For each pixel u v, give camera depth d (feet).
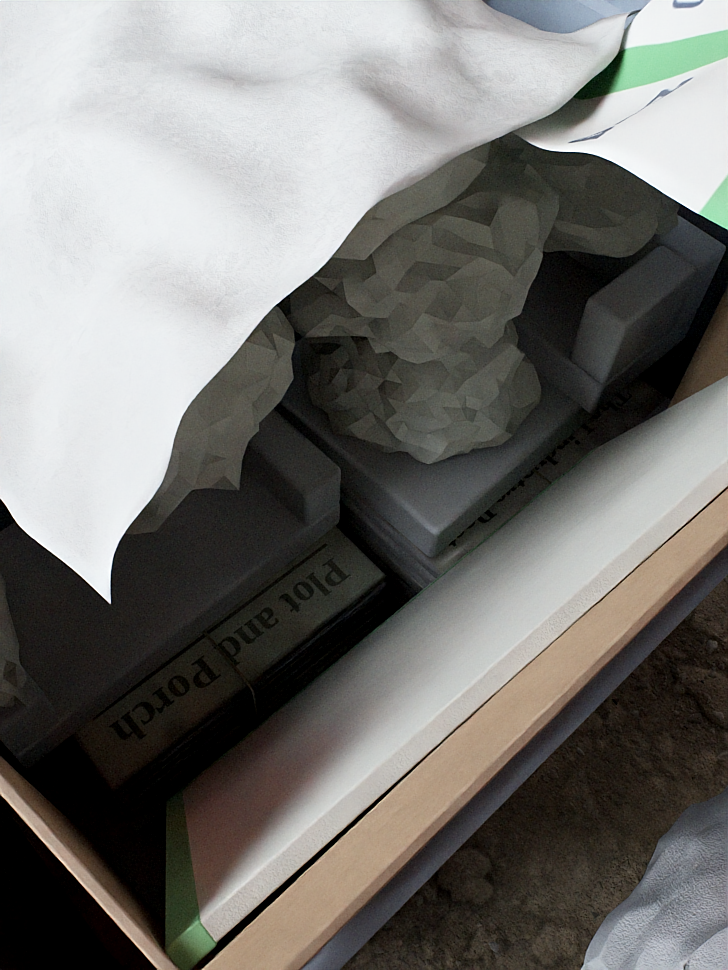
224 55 1.477
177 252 1.292
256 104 1.339
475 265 1.792
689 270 2.193
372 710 1.258
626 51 1.474
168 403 1.159
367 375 2.057
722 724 2.544
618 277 2.174
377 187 1.194
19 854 2.203
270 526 2.270
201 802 1.625
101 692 2.039
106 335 1.266
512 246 1.831
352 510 2.403
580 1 2.388
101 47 1.482
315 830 0.932
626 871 2.326
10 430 1.329
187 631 2.152
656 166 1.208
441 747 0.960
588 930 2.249
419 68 1.400
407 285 1.785
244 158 1.309
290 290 1.147
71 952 1.979
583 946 2.229
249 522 2.274
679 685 2.600
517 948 2.226
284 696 2.401
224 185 1.276
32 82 1.541
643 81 1.409
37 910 1.981
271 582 2.305
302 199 1.255
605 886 2.305
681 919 1.567
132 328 1.239
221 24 1.499
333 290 1.818
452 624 1.440
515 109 1.395
